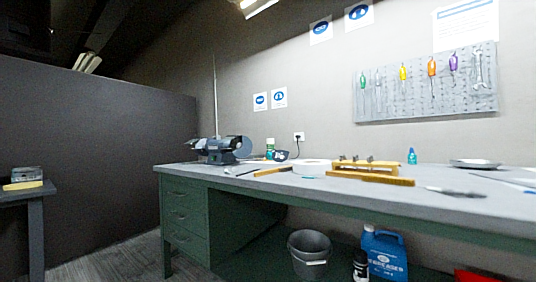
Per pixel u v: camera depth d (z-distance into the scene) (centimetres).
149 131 155.6
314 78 121.8
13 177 91.1
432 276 80.8
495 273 75.7
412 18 90.5
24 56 128.1
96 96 128.2
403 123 93.4
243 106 162.2
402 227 36.0
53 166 110.7
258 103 151.3
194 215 81.6
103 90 131.5
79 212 119.1
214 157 98.6
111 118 134.7
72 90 118.6
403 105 93.3
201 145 109.8
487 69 76.1
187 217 83.1
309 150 124.8
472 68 77.5
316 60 120.8
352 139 108.2
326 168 63.6
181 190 88.1
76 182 118.5
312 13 121.9
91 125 125.5
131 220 142.5
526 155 70.5
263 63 147.7
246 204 95.4
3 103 97.1
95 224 125.2
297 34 128.9
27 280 102.3
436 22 85.2
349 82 108.7
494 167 62.8
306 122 125.8
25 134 102.6
